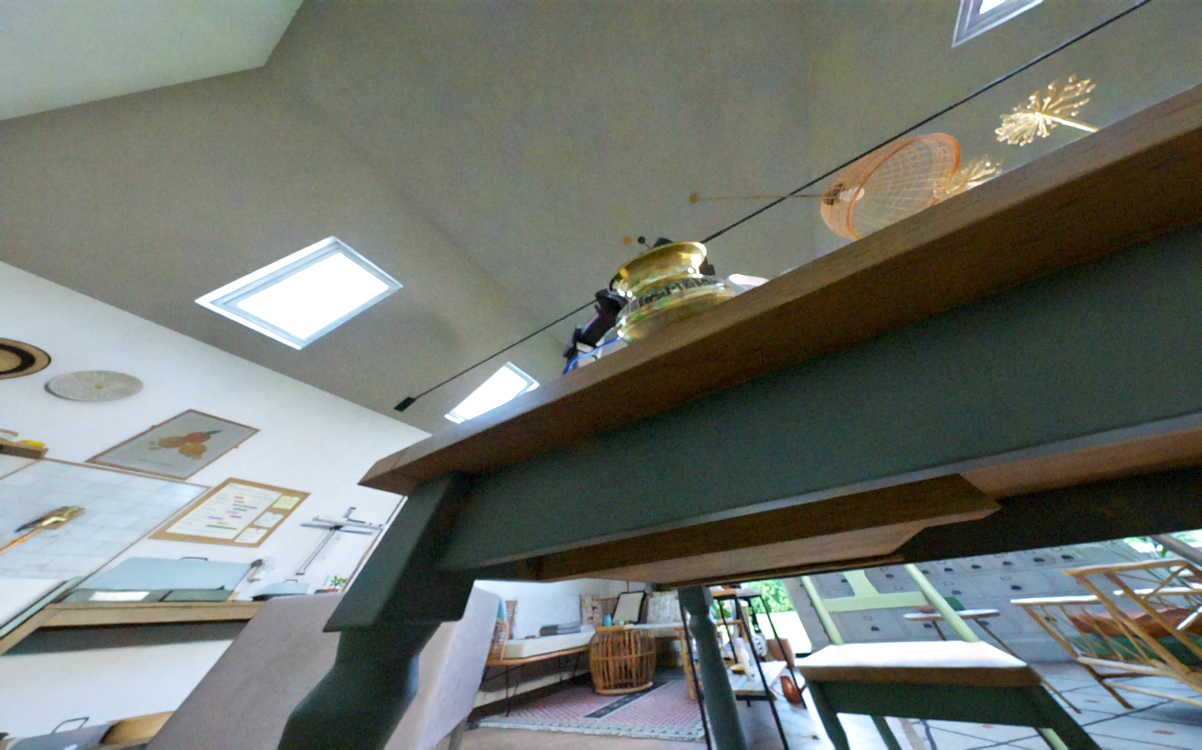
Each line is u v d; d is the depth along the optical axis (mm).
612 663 2733
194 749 651
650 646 2582
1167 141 101
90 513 1427
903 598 777
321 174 2298
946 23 1762
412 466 255
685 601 631
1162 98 1616
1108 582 2276
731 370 183
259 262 2171
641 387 190
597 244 3146
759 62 2173
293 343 2472
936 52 1864
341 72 2064
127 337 1796
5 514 1271
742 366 180
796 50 2139
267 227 2165
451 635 869
